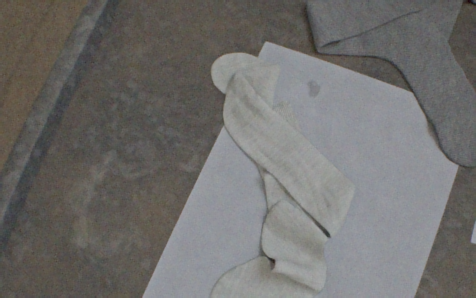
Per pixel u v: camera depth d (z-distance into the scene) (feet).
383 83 2.133
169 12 2.254
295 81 2.143
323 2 2.225
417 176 2.024
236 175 2.041
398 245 1.954
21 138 1.993
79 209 2.022
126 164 2.066
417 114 2.093
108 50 2.211
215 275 1.941
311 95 2.125
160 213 2.009
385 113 2.097
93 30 2.134
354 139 2.070
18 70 4.884
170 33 2.224
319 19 2.168
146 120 2.115
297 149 2.038
